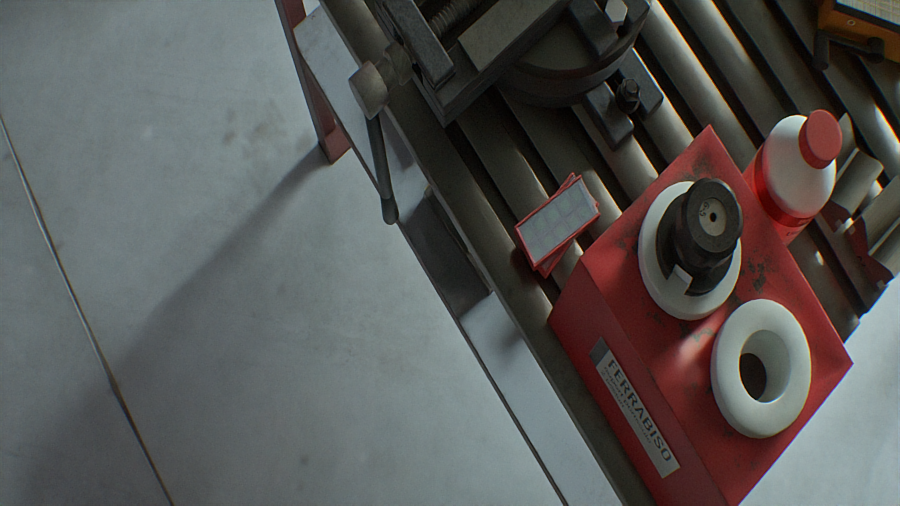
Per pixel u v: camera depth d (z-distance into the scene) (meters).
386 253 1.795
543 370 0.901
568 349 0.875
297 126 1.848
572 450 1.321
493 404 1.736
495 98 0.956
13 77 1.885
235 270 1.792
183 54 1.884
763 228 0.760
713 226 0.674
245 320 1.773
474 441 1.723
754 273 0.753
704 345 0.742
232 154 1.838
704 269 0.709
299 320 1.771
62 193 1.829
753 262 0.755
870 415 1.716
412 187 1.400
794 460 1.703
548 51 0.852
